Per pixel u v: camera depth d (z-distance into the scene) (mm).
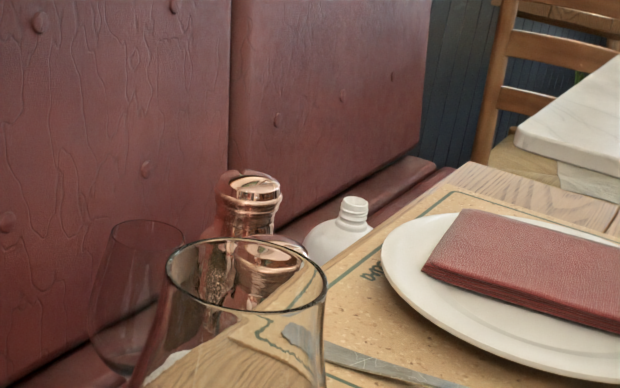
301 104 1274
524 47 1670
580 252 592
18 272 832
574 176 1909
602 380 466
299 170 1306
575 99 1147
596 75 1312
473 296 548
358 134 1473
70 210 880
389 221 674
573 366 468
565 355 486
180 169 1035
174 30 977
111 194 932
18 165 807
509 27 1676
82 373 924
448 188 750
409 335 512
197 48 1022
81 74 859
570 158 952
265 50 1157
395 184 1594
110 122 909
